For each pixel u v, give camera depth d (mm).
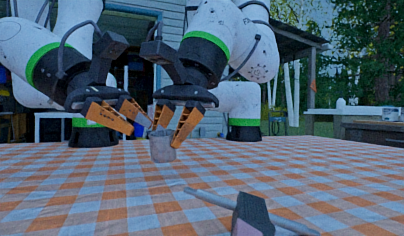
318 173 469
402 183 413
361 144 920
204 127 3170
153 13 2977
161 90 437
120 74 6797
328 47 4017
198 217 267
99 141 734
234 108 952
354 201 324
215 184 387
